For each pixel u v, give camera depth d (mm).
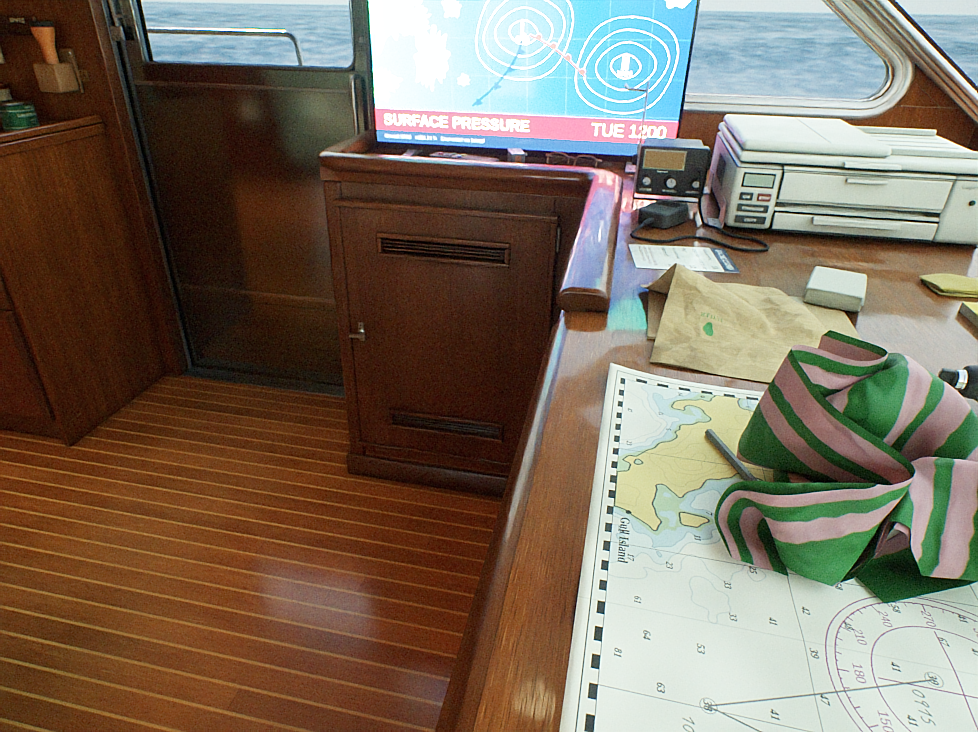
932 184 993
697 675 363
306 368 2357
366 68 1809
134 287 2201
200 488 1852
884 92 1512
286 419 2166
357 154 1469
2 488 1840
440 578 1573
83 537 1677
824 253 1002
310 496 1829
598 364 679
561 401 614
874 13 1419
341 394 2303
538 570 429
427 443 1782
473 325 1575
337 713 1270
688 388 637
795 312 762
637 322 772
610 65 1429
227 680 1328
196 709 1273
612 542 452
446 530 1718
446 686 1324
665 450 548
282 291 2224
